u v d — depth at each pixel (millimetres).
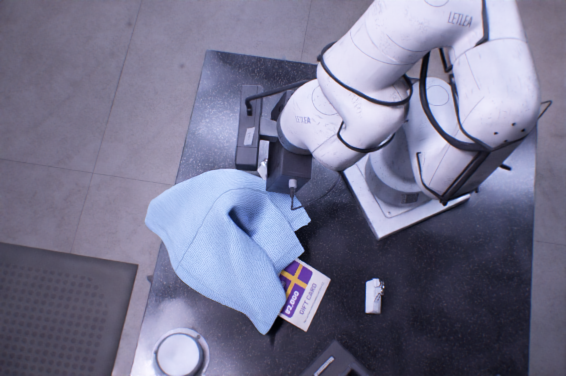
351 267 1097
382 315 1069
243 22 2324
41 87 2243
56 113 2209
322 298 1080
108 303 1981
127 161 2145
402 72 723
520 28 679
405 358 1045
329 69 764
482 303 1074
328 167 864
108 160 2147
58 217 2082
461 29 671
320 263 1100
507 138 680
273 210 1048
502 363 1041
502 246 1106
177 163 2141
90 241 2053
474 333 1057
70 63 2275
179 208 1071
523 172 1152
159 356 1021
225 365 1045
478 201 1134
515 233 1114
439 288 1083
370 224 1110
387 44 680
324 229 1120
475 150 694
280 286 1020
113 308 1976
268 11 2339
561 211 2069
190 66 2265
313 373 1021
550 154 2136
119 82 2247
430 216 1116
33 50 2294
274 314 1024
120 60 2276
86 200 2100
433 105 863
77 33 2316
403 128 928
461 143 705
